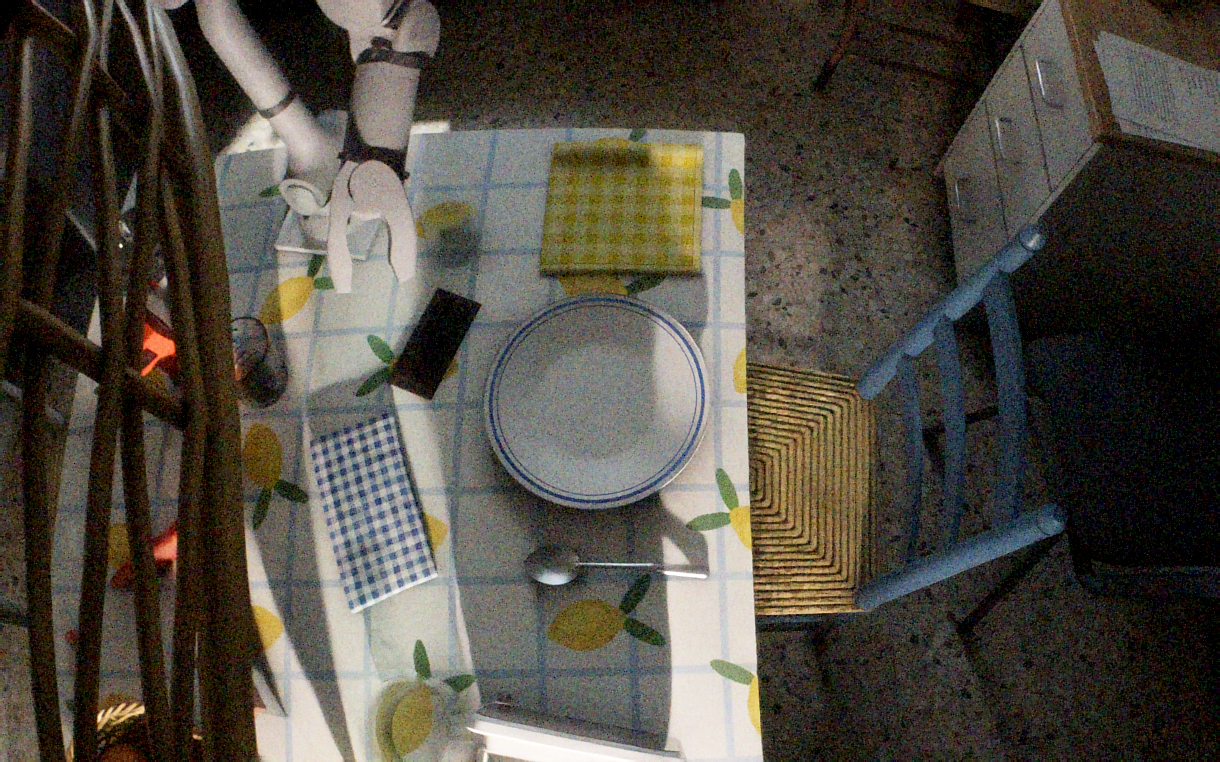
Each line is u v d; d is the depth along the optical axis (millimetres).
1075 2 1362
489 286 982
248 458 863
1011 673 1905
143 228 91
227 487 110
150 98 92
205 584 105
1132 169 1408
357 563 876
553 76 1846
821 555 1362
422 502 921
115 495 798
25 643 1278
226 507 109
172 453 831
